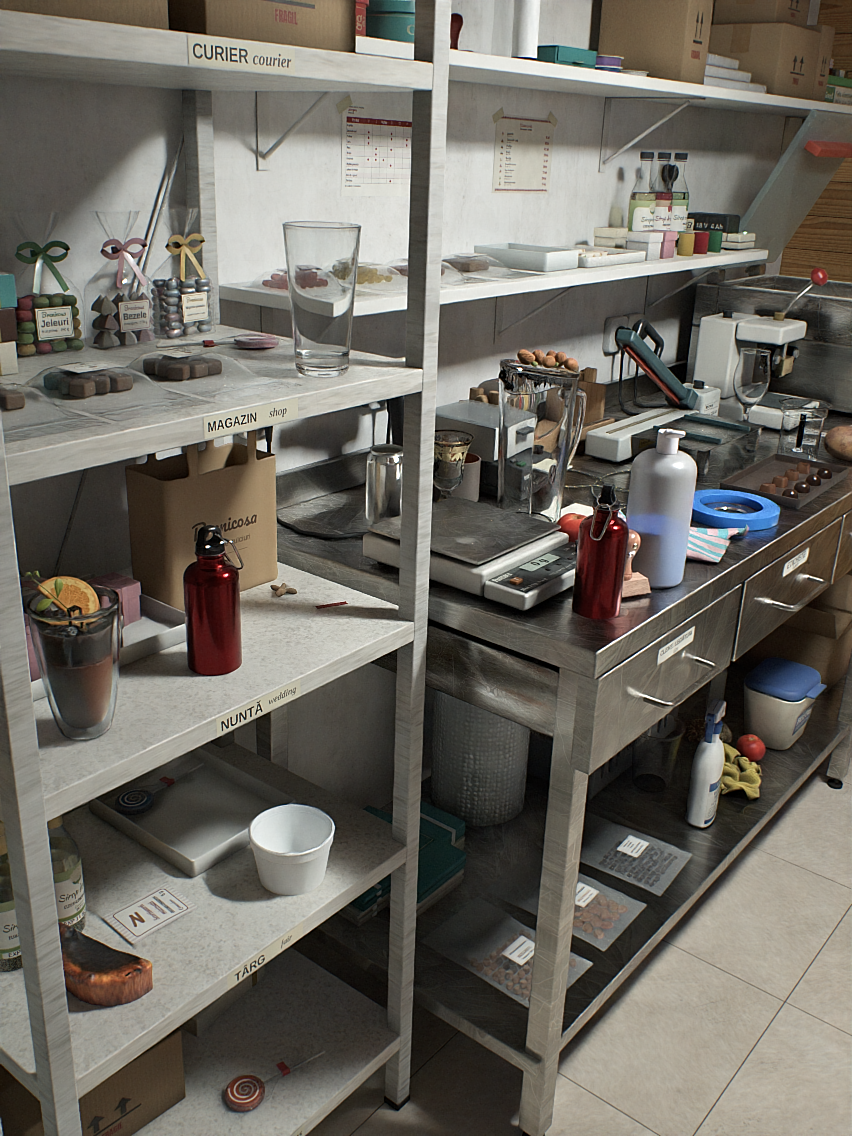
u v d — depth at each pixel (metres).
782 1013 1.994
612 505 1.369
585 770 1.407
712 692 2.605
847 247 3.113
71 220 1.389
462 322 2.092
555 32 2.085
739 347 2.482
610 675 1.377
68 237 1.392
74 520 1.511
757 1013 1.992
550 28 2.070
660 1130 1.746
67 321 1.303
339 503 1.832
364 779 2.232
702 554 1.628
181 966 1.329
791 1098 1.815
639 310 2.634
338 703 2.096
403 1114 1.757
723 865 2.113
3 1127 1.420
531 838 2.151
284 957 1.857
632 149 2.417
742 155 2.857
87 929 1.385
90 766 1.086
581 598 1.419
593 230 2.376
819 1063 1.887
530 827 2.186
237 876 1.494
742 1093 1.821
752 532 1.770
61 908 1.340
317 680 1.311
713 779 2.158
